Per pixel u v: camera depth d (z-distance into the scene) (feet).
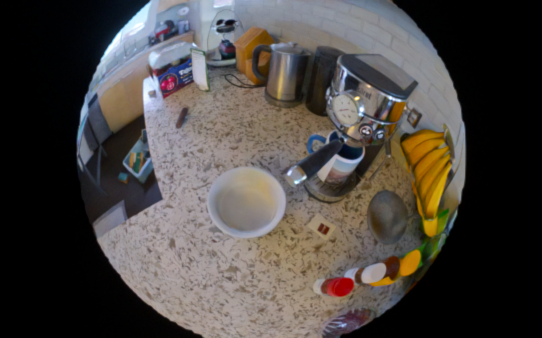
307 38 1.839
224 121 1.779
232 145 1.597
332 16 1.351
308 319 0.712
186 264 0.934
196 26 4.765
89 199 3.226
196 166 1.438
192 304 0.719
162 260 0.904
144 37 4.709
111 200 3.711
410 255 0.570
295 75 1.673
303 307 0.793
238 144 1.607
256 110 1.905
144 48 4.559
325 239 1.119
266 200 1.264
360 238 1.122
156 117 1.801
